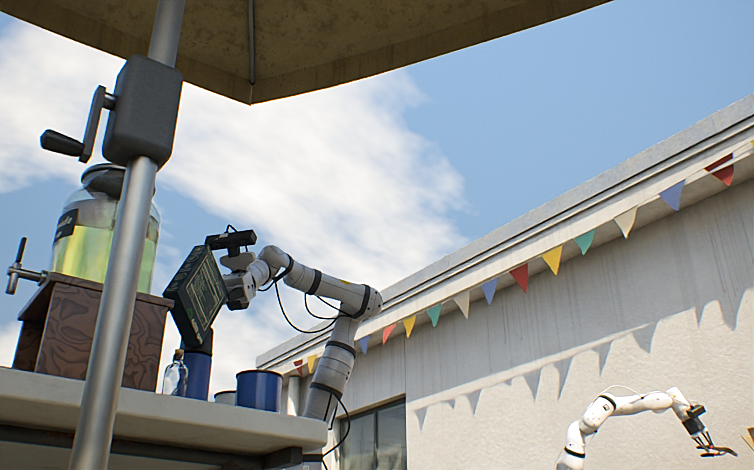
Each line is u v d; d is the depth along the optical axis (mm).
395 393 5545
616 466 3816
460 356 5058
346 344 1975
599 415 3220
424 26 2333
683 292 3782
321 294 1967
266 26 2424
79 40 2235
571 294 4396
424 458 5066
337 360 1945
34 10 2184
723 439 3396
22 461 1425
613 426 3899
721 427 3419
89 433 755
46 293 1212
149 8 2304
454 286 4995
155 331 1234
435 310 5076
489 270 4748
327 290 1965
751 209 3603
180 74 988
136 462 1435
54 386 1042
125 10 2292
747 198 3637
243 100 2544
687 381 3624
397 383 5560
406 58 2341
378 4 2297
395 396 5554
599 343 4126
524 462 4328
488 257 4776
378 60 2391
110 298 826
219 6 2352
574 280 4408
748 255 3549
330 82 2443
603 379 4036
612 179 4072
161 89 956
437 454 4969
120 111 913
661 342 3805
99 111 914
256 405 1266
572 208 4277
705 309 3654
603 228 4127
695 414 3202
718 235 3710
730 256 3624
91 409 767
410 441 5241
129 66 947
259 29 2438
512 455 4420
